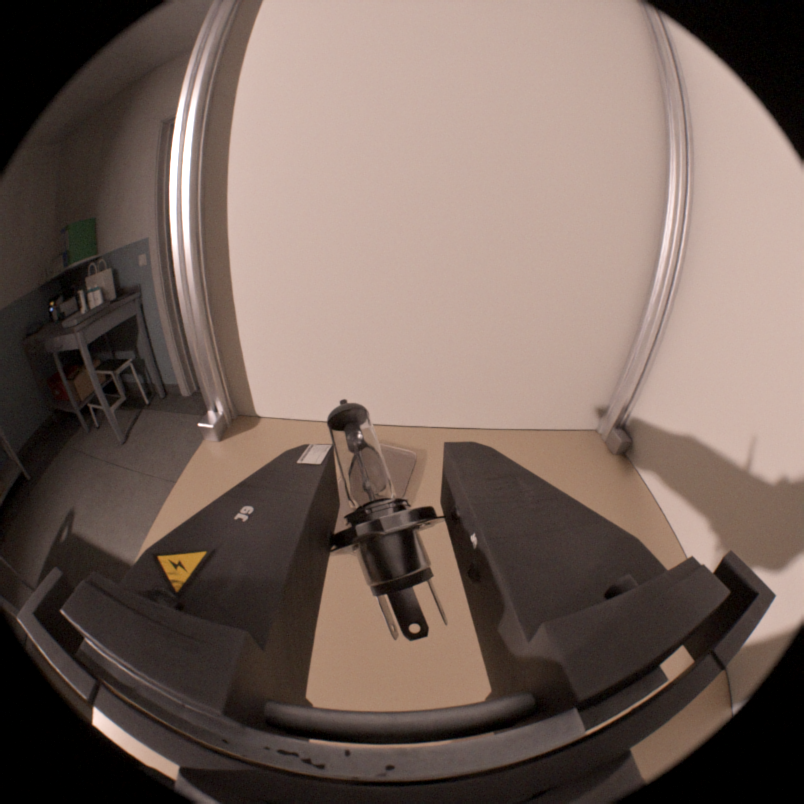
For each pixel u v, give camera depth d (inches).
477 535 2.22
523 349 12.73
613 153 7.29
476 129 7.60
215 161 7.59
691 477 8.45
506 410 14.60
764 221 2.94
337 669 5.40
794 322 2.80
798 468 2.50
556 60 4.94
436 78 6.30
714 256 6.54
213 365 11.81
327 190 8.97
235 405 14.25
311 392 13.86
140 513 38.35
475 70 5.94
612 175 7.92
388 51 5.46
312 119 7.21
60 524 25.99
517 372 13.38
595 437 14.96
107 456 47.13
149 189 39.58
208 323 11.21
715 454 7.20
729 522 5.54
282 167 8.26
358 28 4.54
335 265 10.66
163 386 71.40
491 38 4.73
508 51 5.10
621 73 4.33
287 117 7.01
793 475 2.70
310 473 2.96
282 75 5.72
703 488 7.57
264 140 7.46
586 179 8.27
